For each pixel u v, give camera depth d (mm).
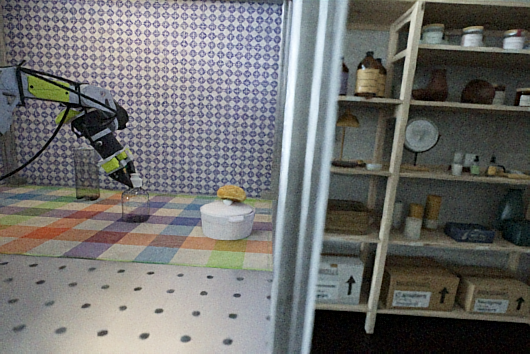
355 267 1484
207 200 998
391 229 1580
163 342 354
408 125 1473
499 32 1492
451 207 1691
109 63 996
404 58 1366
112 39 980
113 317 392
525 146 1608
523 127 1591
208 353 341
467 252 1741
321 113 232
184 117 1029
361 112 1607
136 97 1017
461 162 1538
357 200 1703
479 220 1700
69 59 995
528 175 1362
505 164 1634
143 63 995
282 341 275
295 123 234
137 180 737
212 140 1043
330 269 1486
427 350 1426
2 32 972
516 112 1380
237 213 669
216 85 1006
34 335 351
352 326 1572
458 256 1750
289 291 270
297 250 262
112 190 1066
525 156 1619
